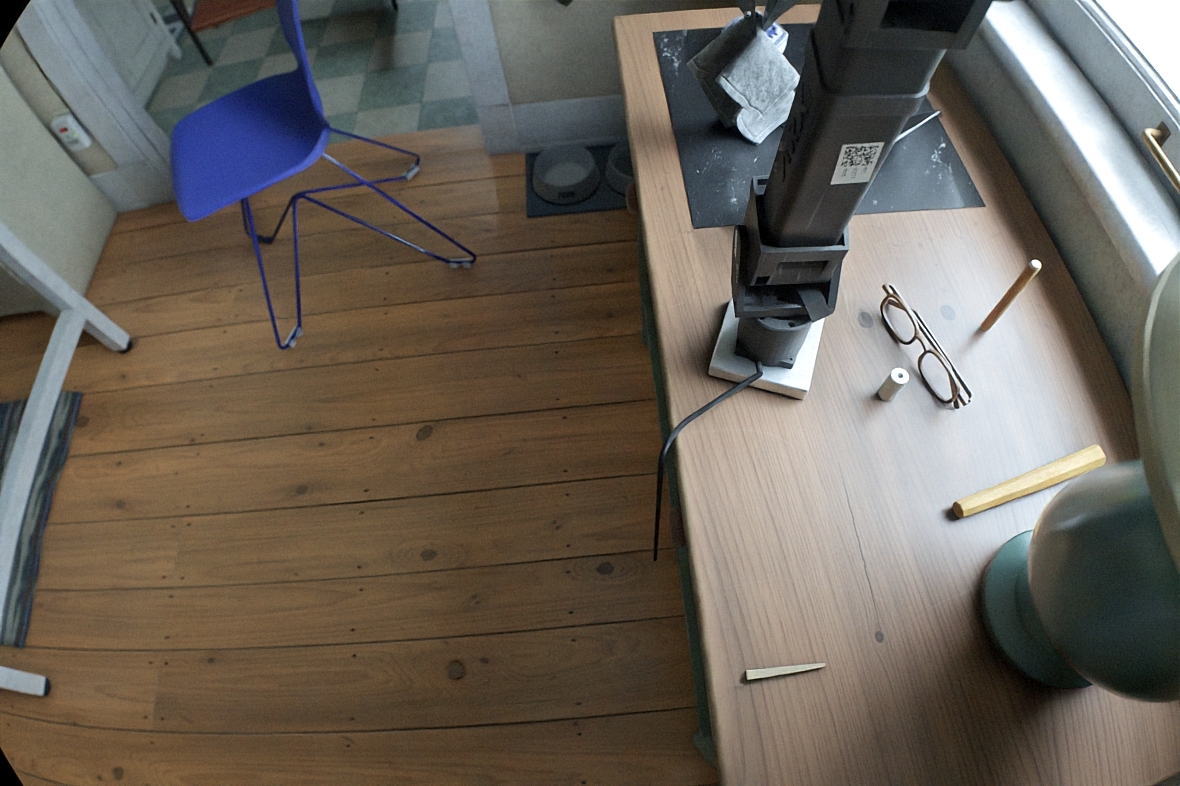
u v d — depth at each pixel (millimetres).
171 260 1734
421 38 2184
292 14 1076
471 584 1269
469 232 1718
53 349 1331
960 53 759
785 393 545
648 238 643
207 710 1161
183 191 1220
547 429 1425
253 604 1261
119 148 1648
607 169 1762
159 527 1348
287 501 1368
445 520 1335
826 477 513
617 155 1779
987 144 693
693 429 539
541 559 1288
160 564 1306
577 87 1708
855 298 596
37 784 1064
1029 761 404
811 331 559
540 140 1841
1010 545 462
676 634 1208
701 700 980
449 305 1603
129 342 1582
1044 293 591
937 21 243
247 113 1332
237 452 1431
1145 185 527
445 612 1245
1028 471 507
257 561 1305
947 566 474
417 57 2127
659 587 1251
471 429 1434
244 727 1145
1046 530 365
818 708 432
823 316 487
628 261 1646
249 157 1258
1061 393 539
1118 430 520
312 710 1161
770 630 459
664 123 724
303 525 1341
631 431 1414
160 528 1346
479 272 1650
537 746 1123
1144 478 313
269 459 1419
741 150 695
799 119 335
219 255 1730
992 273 605
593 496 1347
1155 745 398
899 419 535
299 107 1333
